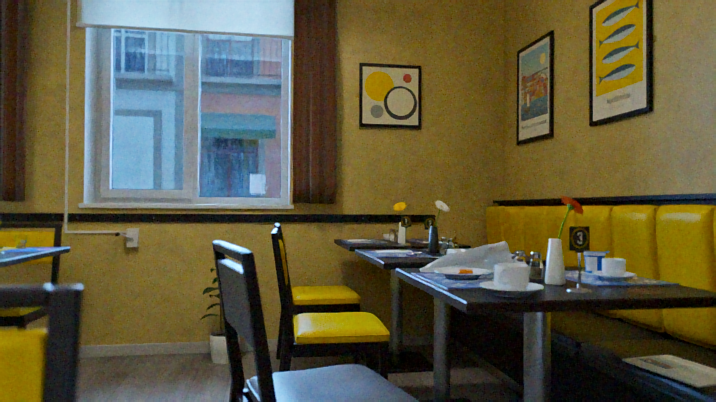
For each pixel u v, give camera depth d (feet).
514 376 9.103
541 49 11.266
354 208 12.492
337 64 12.466
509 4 12.879
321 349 7.239
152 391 9.366
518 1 12.415
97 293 11.543
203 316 11.089
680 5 7.526
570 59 10.252
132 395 9.163
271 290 12.154
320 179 11.947
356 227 12.495
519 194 12.280
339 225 12.429
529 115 11.757
